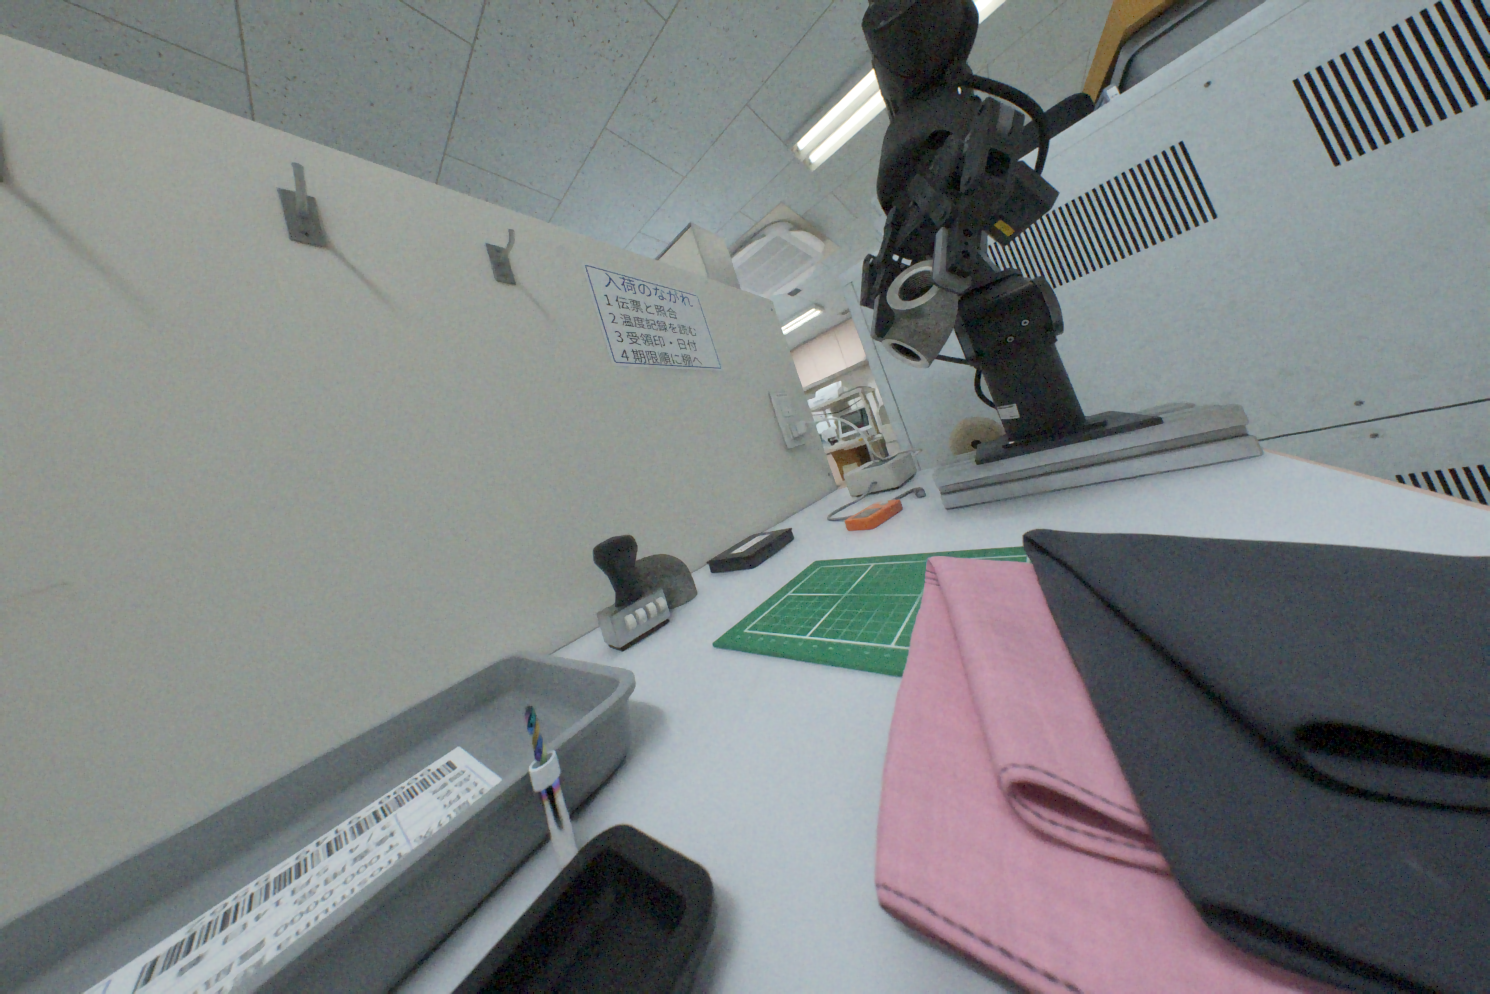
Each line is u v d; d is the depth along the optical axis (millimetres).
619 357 453
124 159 219
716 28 1295
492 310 355
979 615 114
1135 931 56
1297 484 198
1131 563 111
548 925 86
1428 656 65
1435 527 135
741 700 164
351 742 187
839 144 1921
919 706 95
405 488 269
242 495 215
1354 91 466
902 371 846
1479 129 423
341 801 177
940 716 92
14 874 147
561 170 1629
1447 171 437
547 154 1541
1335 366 501
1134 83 678
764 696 161
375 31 1050
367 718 225
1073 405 326
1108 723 70
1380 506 157
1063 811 68
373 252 297
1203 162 545
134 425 196
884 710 131
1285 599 86
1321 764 56
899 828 75
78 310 193
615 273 491
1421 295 458
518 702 226
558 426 370
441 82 1206
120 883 137
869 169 2230
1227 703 66
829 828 97
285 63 1057
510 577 301
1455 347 449
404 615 249
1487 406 442
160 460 198
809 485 708
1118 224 609
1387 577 85
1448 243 443
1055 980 55
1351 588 84
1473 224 432
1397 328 470
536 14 1119
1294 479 204
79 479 180
